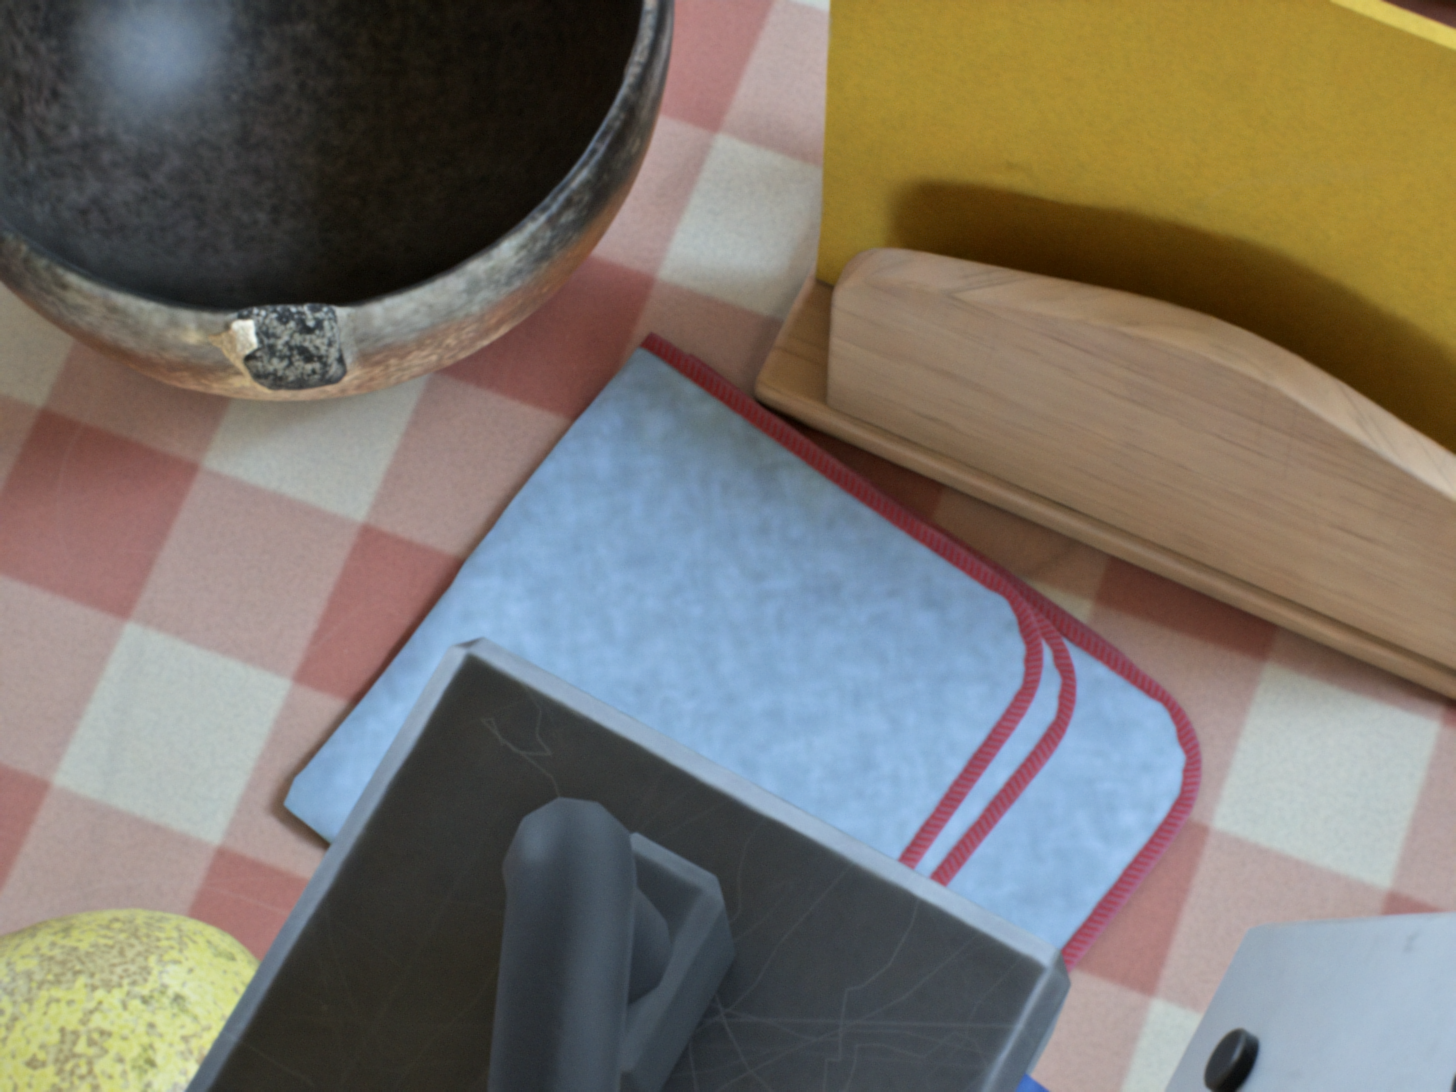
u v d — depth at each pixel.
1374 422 0.539
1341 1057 0.254
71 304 0.558
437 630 0.614
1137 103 0.523
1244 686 0.615
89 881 0.604
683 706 0.610
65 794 0.610
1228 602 0.618
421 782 0.188
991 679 0.611
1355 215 0.523
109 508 0.631
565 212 0.563
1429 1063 0.239
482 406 0.638
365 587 0.624
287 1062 0.184
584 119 0.625
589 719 0.189
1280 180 0.524
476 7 0.648
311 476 0.633
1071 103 0.532
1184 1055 0.286
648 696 0.611
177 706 0.616
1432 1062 0.239
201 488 0.632
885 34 0.539
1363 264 0.536
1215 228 0.547
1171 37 0.501
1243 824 0.605
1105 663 0.614
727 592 0.618
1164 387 0.552
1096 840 0.602
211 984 0.537
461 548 0.627
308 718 0.615
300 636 0.621
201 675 0.618
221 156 0.648
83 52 0.638
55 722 0.615
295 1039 0.184
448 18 0.650
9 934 0.550
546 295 0.586
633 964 0.160
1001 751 0.607
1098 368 0.557
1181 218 0.550
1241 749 0.610
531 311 0.590
